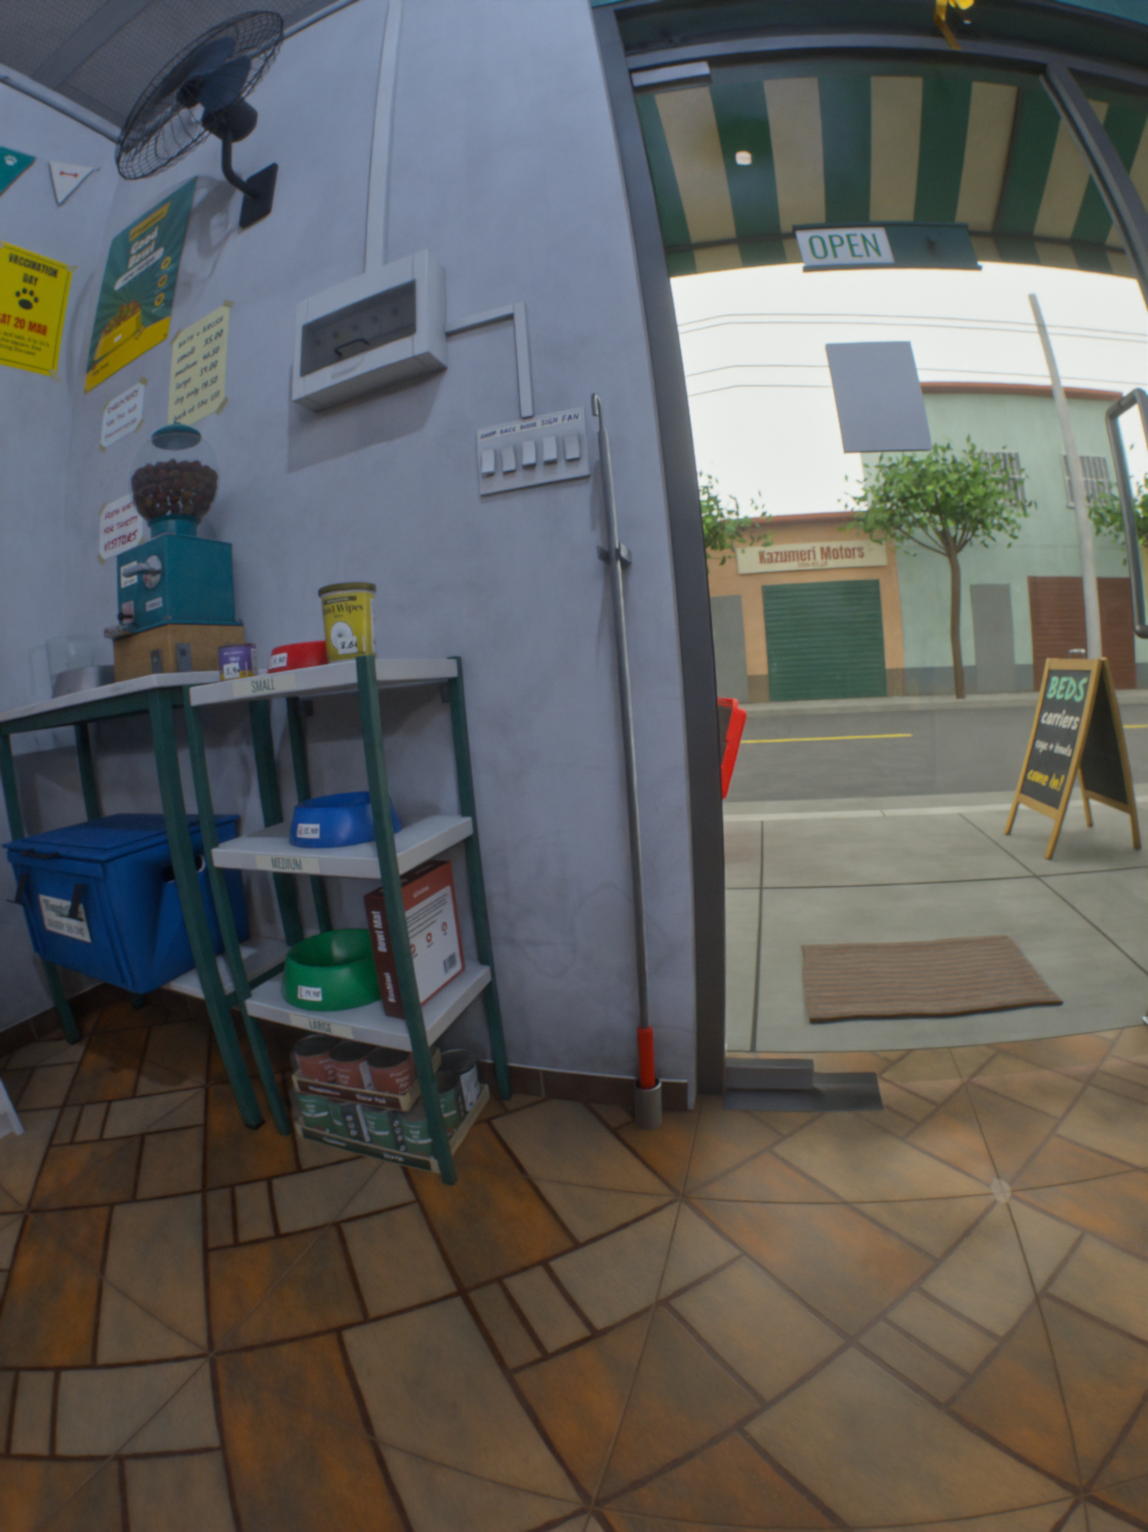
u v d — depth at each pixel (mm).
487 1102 1107
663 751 964
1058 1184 638
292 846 902
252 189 991
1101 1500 167
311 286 1028
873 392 842
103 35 673
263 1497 305
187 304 1135
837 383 857
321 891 1170
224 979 1021
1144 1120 682
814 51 699
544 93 821
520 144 858
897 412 836
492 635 1018
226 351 1110
